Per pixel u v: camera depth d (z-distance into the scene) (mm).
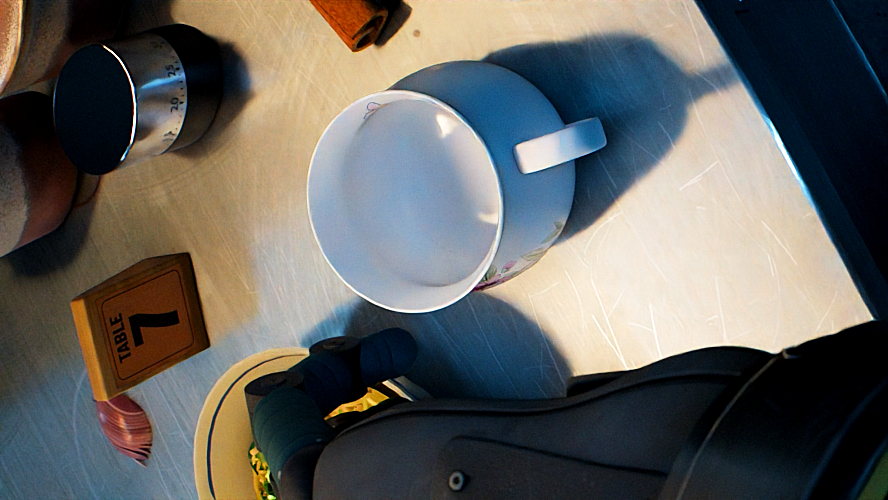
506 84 406
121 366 501
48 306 586
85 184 537
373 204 453
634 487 148
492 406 165
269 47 472
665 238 465
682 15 421
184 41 462
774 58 772
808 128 773
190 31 471
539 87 449
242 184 509
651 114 443
